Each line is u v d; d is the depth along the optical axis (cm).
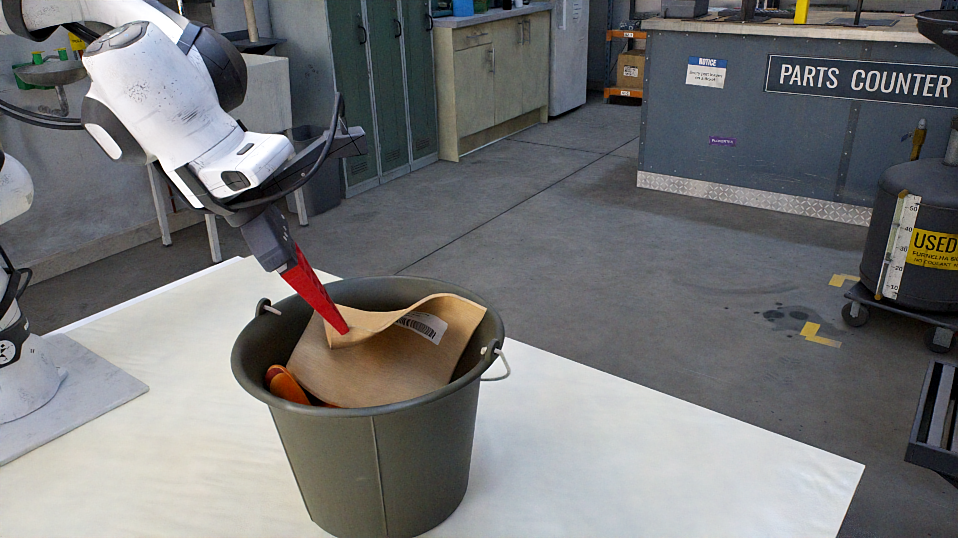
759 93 373.4
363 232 380.4
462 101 478.2
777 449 100.9
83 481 99.2
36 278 335.5
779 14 381.9
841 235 358.1
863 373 250.0
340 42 396.0
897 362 255.5
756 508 91.0
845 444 216.7
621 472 97.6
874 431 221.8
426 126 473.6
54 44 321.1
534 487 95.5
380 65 425.6
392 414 75.8
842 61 345.8
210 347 130.5
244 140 73.6
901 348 263.6
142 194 371.5
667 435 104.4
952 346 255.5
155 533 90.2
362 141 76.9
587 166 472.0
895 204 251.7
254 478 98.7
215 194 72.2
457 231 377.7
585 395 113.8
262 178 69.8
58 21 82.4
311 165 77.1
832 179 368.6
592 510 91.5
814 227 368.3
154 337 134.4
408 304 99.8
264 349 89.0
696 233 365.8
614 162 478.1
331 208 414.8
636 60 612.9
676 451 101.2
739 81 376.8
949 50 234.2
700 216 386.6
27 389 111.8
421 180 456.0
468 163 485.8
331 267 341.9
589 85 689.0
